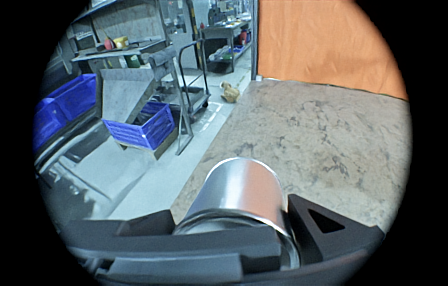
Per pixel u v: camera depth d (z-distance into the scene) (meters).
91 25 1.403
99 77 1.636
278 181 0.145
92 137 2.170
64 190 1.515
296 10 0.656
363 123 0.567
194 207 0.095
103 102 1.595
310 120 0.607
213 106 2.455
